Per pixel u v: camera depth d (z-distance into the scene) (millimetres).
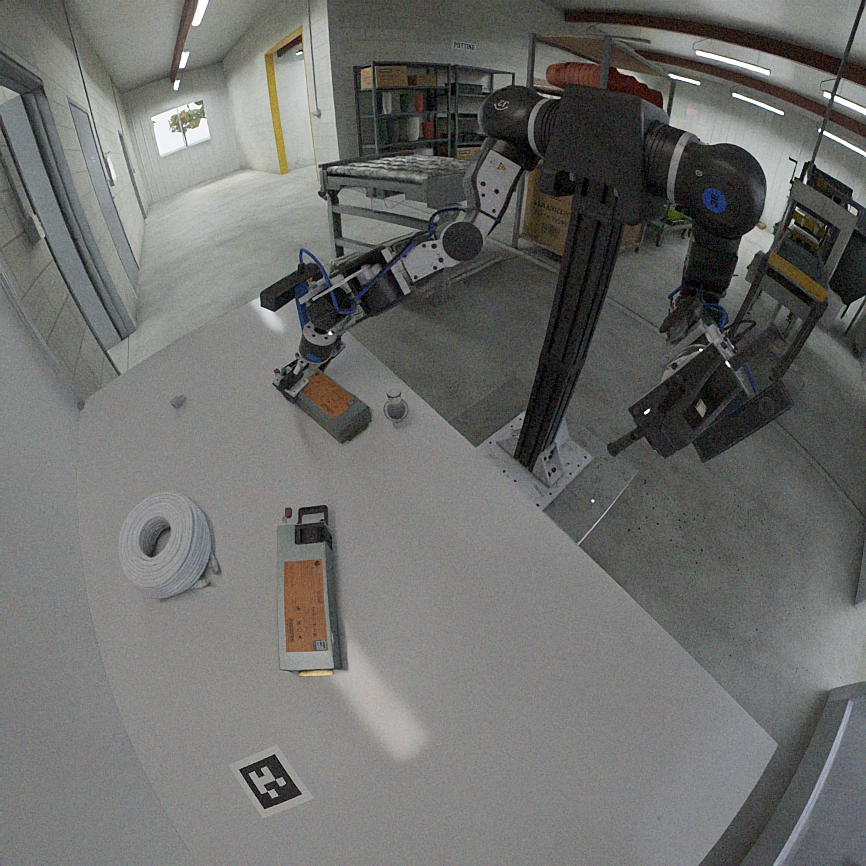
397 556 482
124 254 2509
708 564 1115
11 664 159
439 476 562
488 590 451
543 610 431
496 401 995
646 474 1388
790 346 1583
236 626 408
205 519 489
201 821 215
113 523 488
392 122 3572
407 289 497
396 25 2642
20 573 255
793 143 3756
